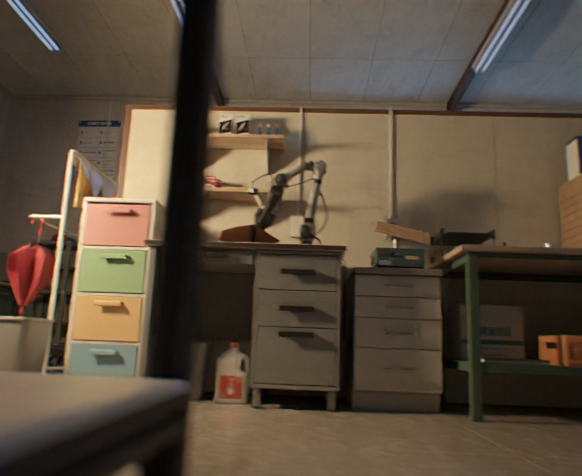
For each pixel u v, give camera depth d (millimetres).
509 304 2976
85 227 2693
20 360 2451
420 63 5185
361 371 2468
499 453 1537
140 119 3290
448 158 3164
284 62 5266
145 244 2663
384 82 5583
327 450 1480
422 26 4591
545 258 2349
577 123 3179
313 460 1344
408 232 2599
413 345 2484
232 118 3126
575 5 4237
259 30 4745
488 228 3069
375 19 4520
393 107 6020
